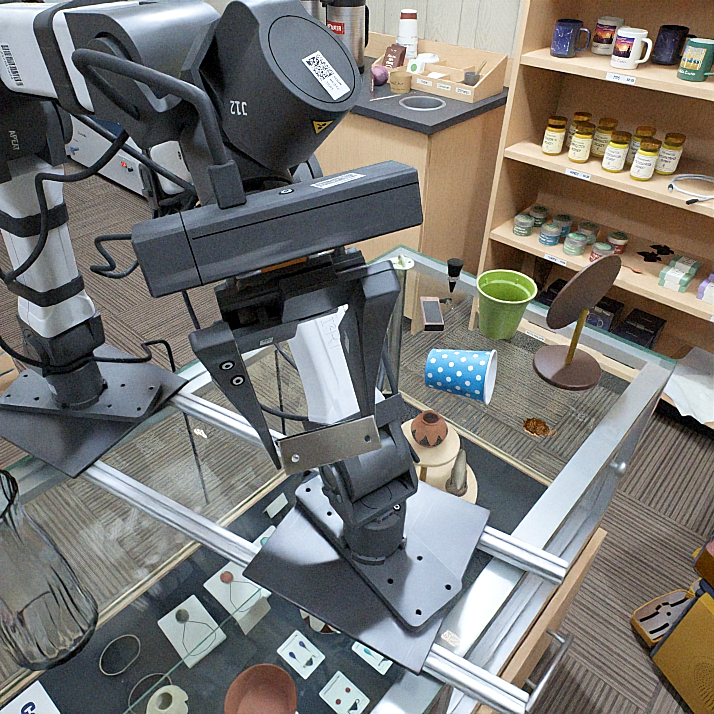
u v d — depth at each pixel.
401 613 0.537
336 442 0.340
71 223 3.265
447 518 0.629
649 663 1.450
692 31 1.794
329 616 0.544
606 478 1.065
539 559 0.600
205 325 2.531
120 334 2.473
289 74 0.265
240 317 0.324
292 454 0.333
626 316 2.397
